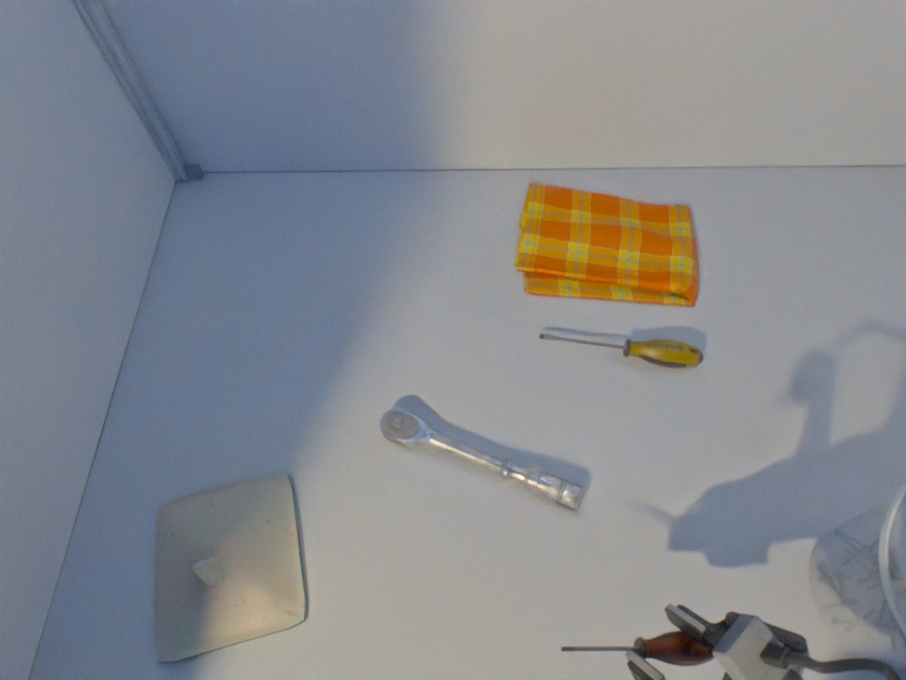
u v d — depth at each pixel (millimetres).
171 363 711
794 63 785
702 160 932
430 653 560
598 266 814
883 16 734
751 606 596
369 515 626
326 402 694
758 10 716
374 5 679
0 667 500
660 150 907
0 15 527
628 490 655
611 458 674
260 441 664
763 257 849
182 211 842
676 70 783
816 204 913
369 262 809
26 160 554
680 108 839
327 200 867
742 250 854
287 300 768
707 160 933
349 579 591
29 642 536
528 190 890
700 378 736
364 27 702
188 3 663
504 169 984
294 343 734
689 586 604
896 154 949
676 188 917
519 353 743
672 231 849
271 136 835
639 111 839
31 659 538
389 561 602
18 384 533
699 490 659
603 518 637
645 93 812
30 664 536
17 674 520
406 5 682
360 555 604
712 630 442
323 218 848
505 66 761
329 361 723
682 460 677
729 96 826
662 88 807
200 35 697
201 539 561
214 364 713
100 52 684
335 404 693
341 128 830
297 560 591
